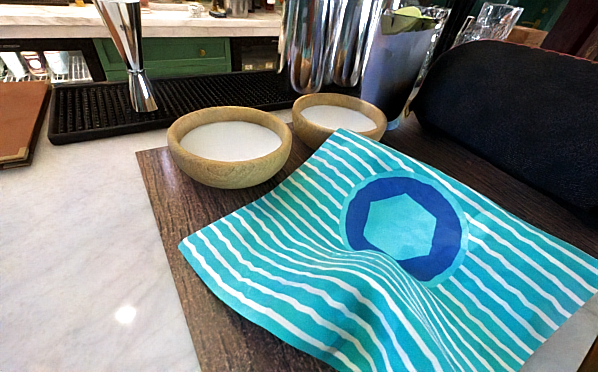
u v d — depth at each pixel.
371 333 0.146
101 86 0.390
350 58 0.455
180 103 0.377
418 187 0.229
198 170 0.223
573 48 0.440
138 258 0.195
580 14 0.455
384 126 0.306
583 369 0.169
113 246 0.200
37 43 1.156
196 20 1.391
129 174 0.263
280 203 0.249
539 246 0.181
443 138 0.397
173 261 0.194
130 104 0.338
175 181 0.260
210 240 0.206
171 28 1.364
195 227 0.220
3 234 0.198
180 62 1.495
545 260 0.176
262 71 0.513
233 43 1.593
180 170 0.274
